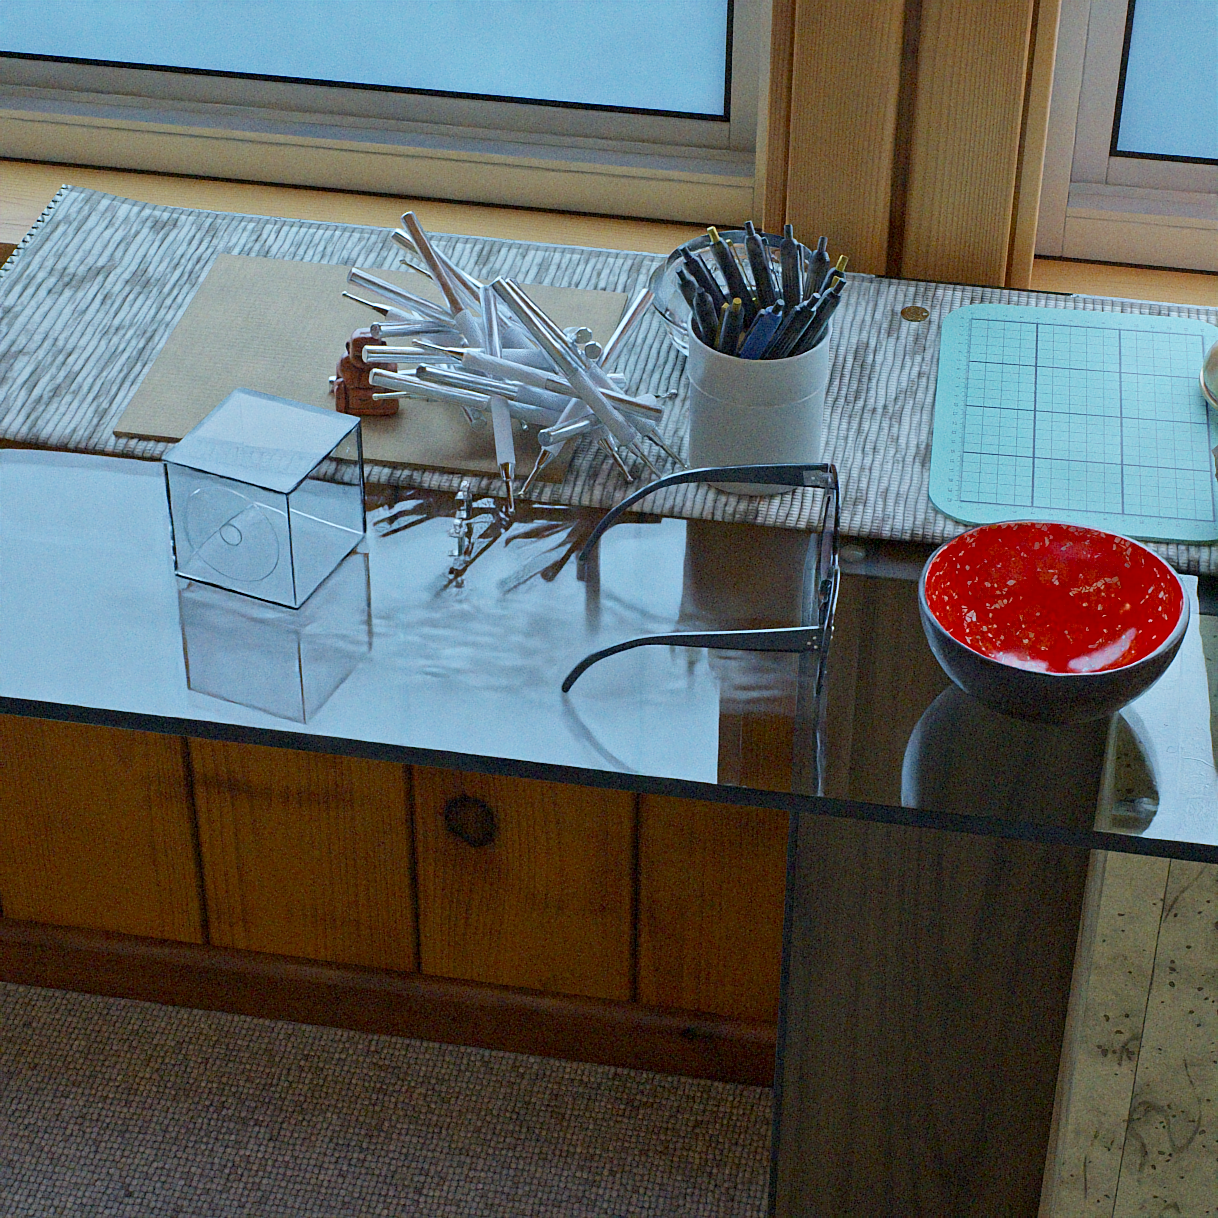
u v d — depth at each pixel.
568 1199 2.147
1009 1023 1.699
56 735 2.176
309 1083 2.243
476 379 1.549
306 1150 2.186
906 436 1.611
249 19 1.936
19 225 1.902
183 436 1.600
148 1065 2.258
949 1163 1.781
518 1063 2.263
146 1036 2.285
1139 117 1.858
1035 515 1.542
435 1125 2.208
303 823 2.184
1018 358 1.676
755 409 1.525
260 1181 2.160
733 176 1.888
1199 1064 1.431
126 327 1.703
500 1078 2.249
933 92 1.702
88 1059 2.263
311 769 2.149
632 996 2.234
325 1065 2.260
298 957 2.271
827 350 1.534
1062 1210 1.509
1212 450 1.544
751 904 2.148
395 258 1.774
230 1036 2.285
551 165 1.908
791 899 1.671
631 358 1.679
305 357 1.670
